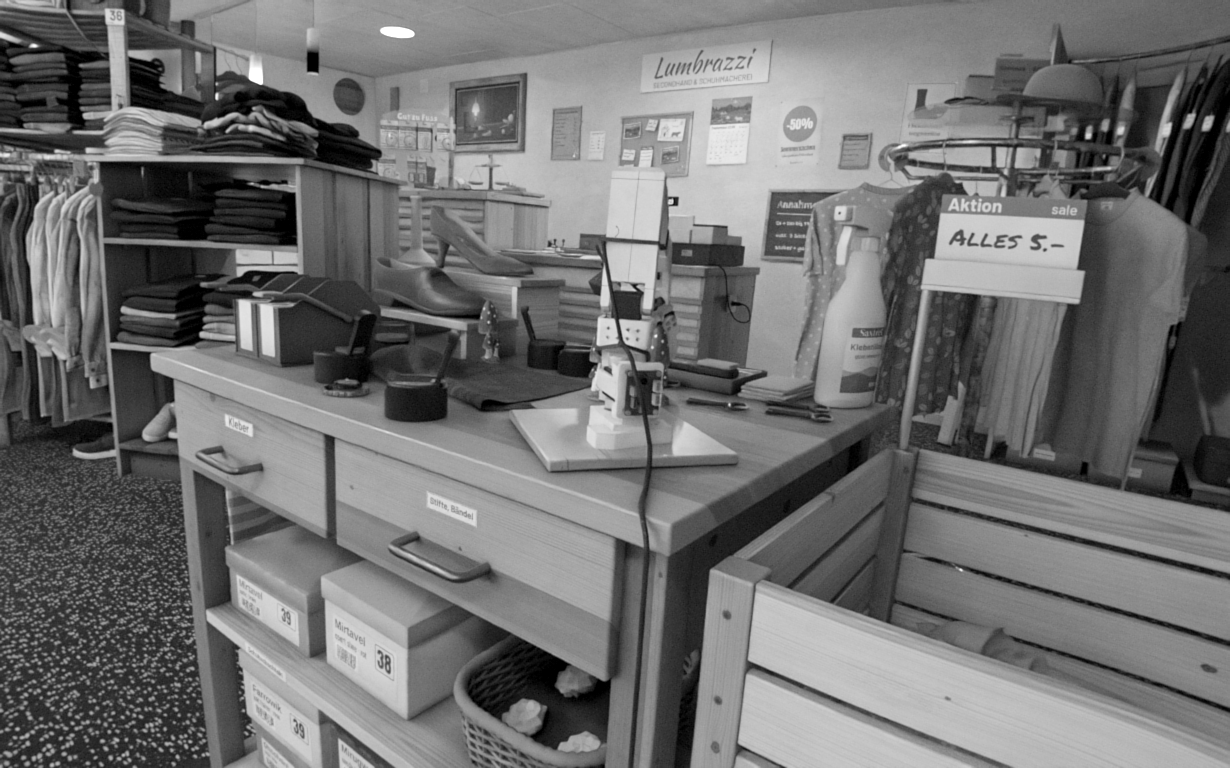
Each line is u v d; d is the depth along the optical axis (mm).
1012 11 3758
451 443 665
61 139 2826
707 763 555
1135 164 1894
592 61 5455
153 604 1818
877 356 914
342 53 6071
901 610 927
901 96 4177
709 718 548
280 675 963
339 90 6725
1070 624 807
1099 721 387
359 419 731
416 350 927
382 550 741
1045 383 1647
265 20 5088
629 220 690
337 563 1052
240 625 1053
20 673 1497
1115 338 1739
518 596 623
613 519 533
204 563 1077
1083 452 1832
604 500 541
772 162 4708
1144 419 1672
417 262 2870
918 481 892
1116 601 775
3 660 1538
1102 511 773
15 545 2068
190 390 968
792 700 504
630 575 563
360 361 893
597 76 5446
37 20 2674
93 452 2848
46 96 2591
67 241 2581
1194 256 1971
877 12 4183
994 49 3840
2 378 2771
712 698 544
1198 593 730
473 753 794
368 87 6985
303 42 5727
